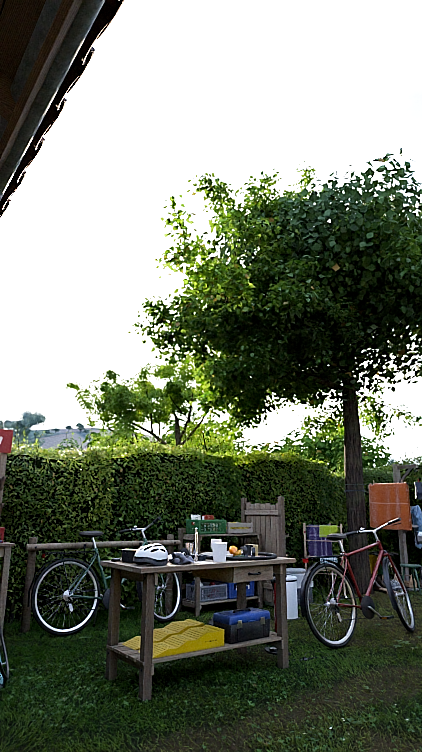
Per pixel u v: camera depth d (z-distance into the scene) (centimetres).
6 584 449.4
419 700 305.9
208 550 641.1
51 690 323.2
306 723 276.3
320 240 697.3
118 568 345.1
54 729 267.4
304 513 798.9
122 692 323.1
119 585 364.2
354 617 455.8
